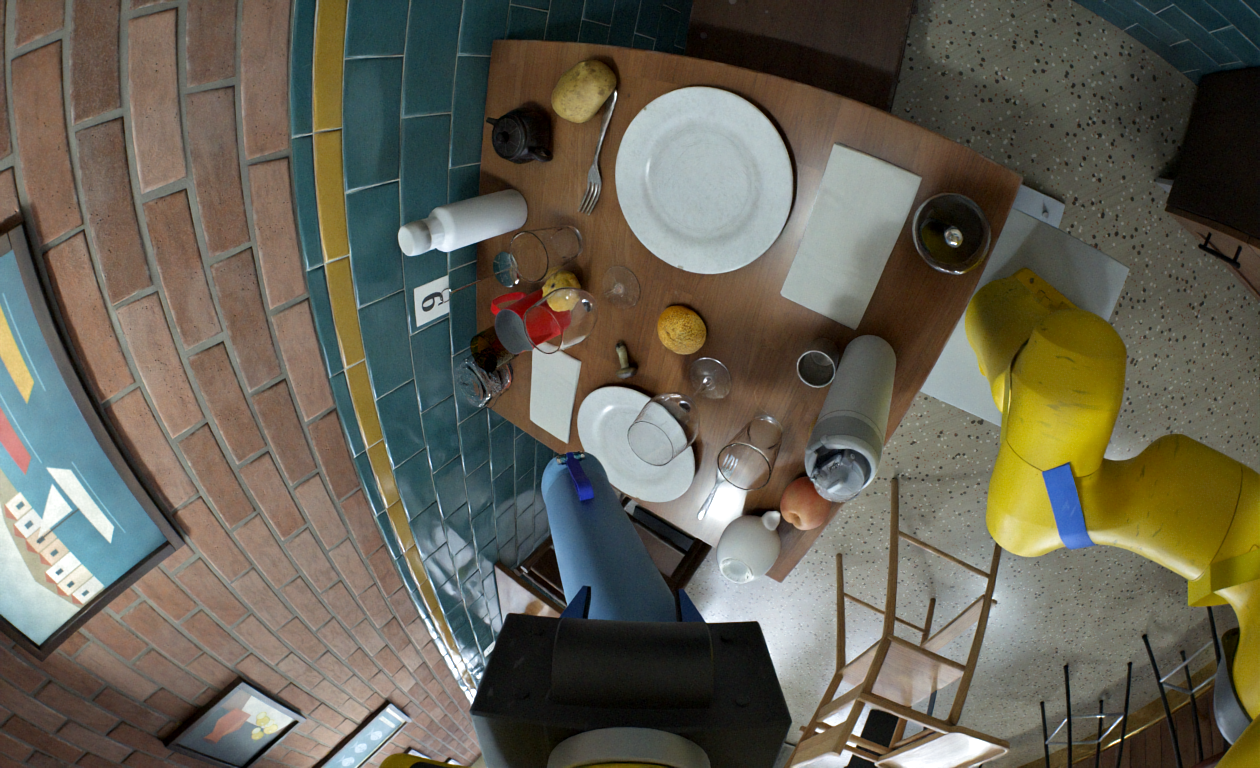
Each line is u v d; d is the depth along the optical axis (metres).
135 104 0.223
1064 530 0.275
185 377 0.429
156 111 0.252
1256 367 0.476
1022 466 0.312
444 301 0.731
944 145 0.391
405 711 1.420
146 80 0.219
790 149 0.490
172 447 0.435
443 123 0.641
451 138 0.673
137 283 0.320
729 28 0.672
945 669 0.931
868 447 0.365
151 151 0.271
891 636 0.997
